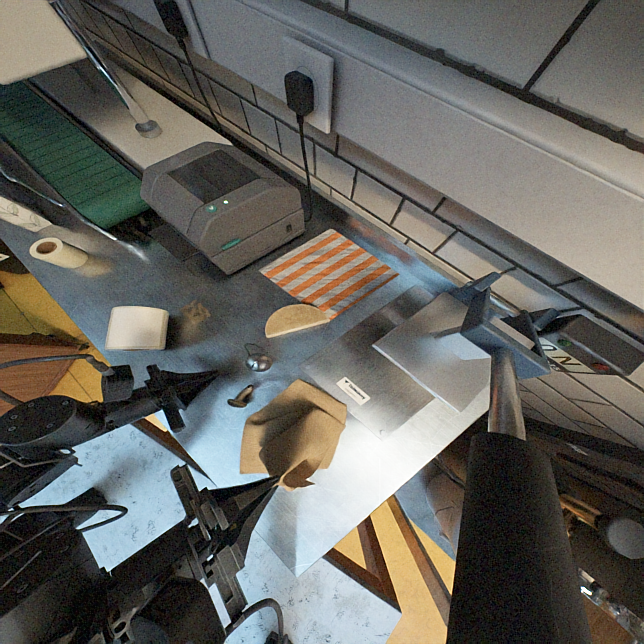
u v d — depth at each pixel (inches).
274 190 14.63
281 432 16.11
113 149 23.05
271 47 11.56
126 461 18.60
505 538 2.75
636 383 14.62
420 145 10.40
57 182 18.94
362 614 15.72
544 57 7.31
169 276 20.30
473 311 10.00
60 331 54.54
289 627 15.52
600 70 6.83
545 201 8.88
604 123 7.53
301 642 15.29
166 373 13.98
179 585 5.90
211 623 5.35
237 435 16.33
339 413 16.11
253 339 18.51
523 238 10.56
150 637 5.06
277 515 14.86
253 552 16.77
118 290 19.88
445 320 12.59
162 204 15.24
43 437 8.76
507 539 2.73
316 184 21.11
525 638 2.05
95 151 20.04
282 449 12.47
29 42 10.78
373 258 20.80
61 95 21.53
